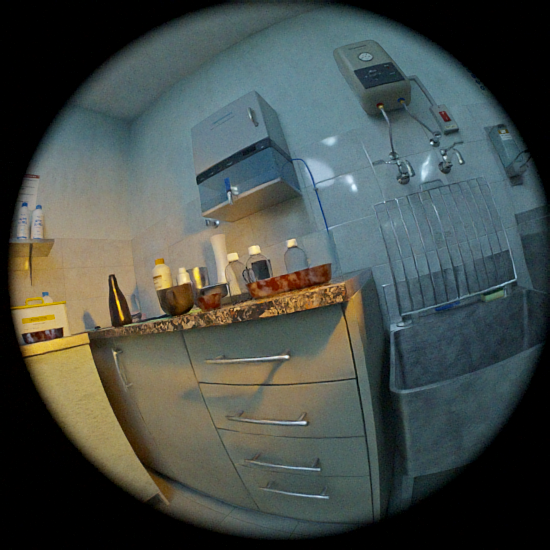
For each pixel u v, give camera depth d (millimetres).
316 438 419
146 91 1360
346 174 944
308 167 1009
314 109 984
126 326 607
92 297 1190
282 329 440
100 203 1355
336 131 952
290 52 1010
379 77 658
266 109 915
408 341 762
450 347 689
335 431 401
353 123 917
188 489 746
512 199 633
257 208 1061
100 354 815
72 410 484
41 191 883
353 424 387
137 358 659
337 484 397
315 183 1001
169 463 680
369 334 483
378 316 779
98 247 1302
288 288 537
